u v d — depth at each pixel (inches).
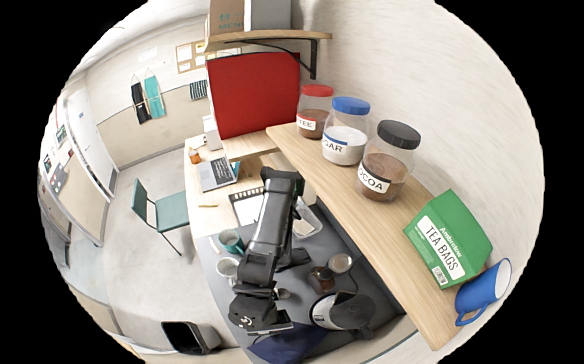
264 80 20.40
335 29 12.63
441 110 8.78
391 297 18.84
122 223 65.01
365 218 10.73
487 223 7.01
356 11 8.61
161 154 107.03
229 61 16.52
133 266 49.78
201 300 45.71
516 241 3.68
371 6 6.83
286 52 18.19
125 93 63.30
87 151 51.66
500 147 5.17
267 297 11.19
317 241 28.50
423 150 11.82
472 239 5.57
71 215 32.93
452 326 3.72
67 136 31.50
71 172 37.99
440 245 6.89
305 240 28.67
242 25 14.97
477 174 7.63
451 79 6.57
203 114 102.40
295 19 16.43
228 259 22.89
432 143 10.76
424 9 3.07
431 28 4.59
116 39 19.89
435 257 7.19
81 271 33.07
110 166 82.42
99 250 49.56
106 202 70.36
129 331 21.94
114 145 81.39
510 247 4.21
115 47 30.17
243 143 23.62
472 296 3.93
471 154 7.75
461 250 5.45
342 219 10.88
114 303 31.06
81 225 39.32
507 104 3.15
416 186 12.66
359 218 10.75
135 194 39.55
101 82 44.65
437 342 3.15
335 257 21.45
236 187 45.53
